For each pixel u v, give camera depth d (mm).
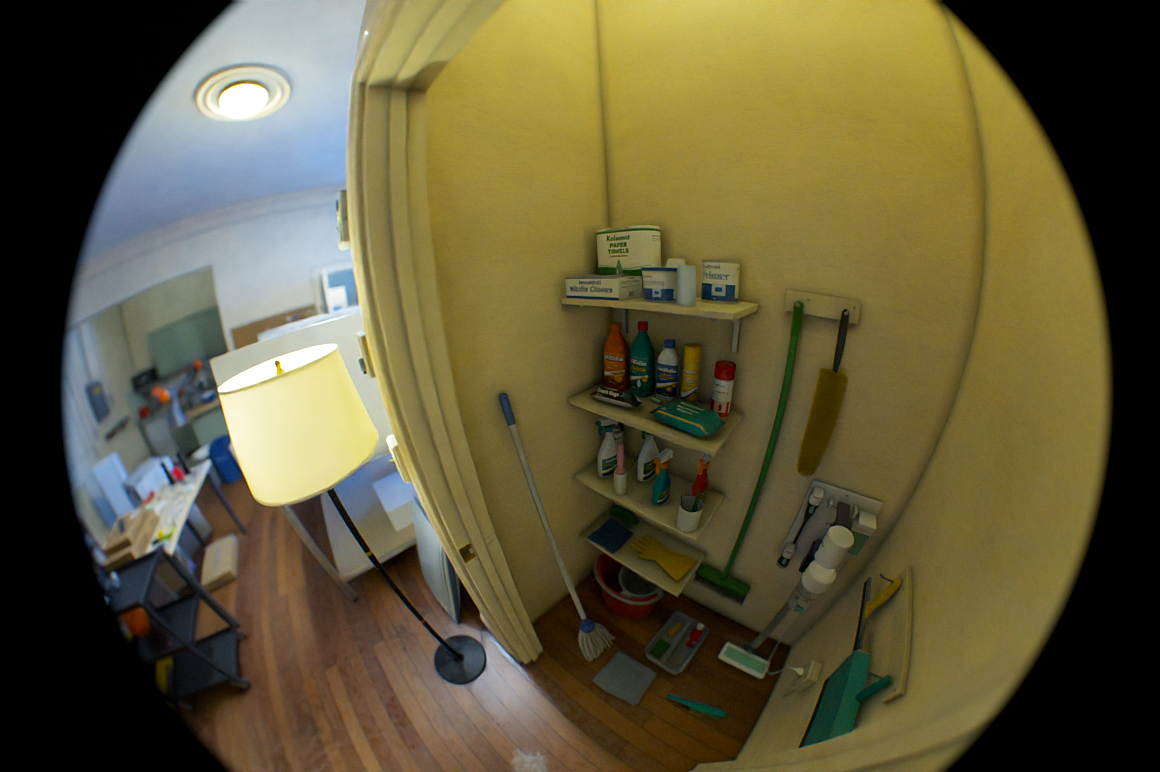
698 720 765
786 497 886
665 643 1130
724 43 490
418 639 1130
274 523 1667
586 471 1264
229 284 1949
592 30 677
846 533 608
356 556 1353
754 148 613
